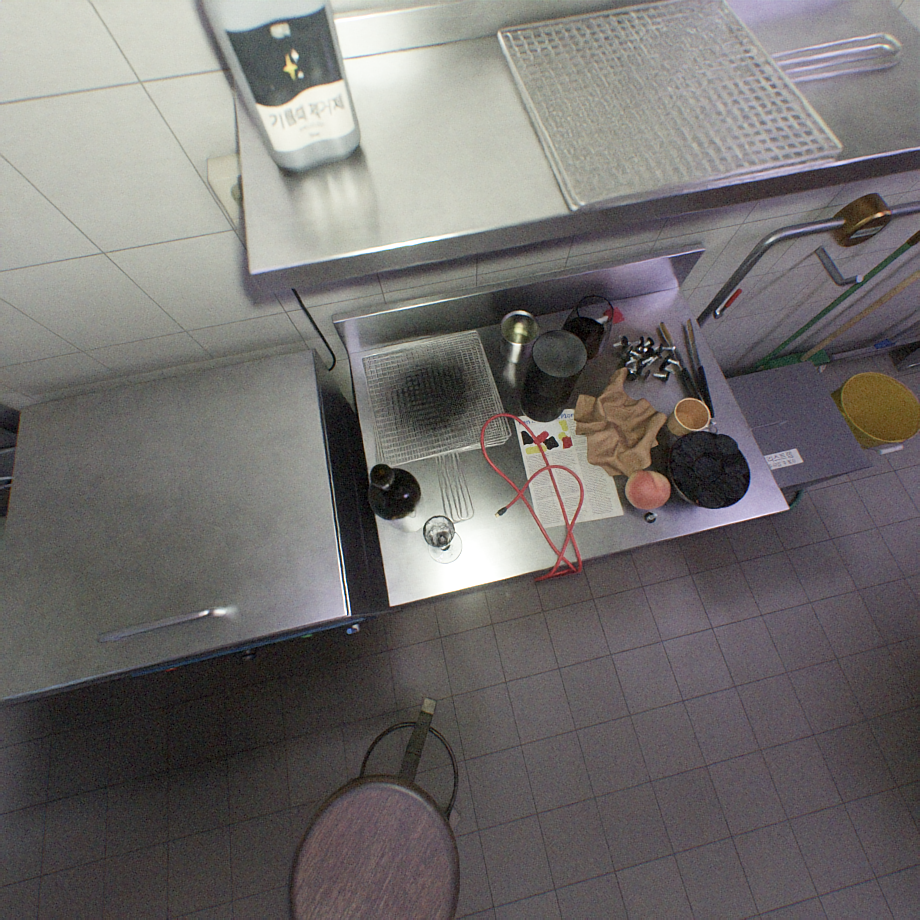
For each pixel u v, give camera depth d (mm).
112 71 463
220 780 1430
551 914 1308
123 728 1483
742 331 1411
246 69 341
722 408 940
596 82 457
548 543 845
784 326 1449
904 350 1963
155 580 764
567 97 462
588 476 890
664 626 1579
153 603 751
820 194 893
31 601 754
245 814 1398
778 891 1322
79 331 781
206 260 705
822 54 475
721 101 446
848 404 1781
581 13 498
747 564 1650
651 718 1480
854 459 1426
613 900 1318
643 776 1424
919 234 1001
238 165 558
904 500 1729
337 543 784
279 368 908
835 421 1473
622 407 926
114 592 758
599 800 1403
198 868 1352
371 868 856
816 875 1334
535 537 850
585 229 431
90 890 1336
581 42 494
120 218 610
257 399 883
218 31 323
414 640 1570
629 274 958
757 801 1399
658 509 866
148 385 897
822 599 1605
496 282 916
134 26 435
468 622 1589
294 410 874
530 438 920
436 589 818
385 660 1548
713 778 1421
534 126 448
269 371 905
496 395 940
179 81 484
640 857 1353
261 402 881
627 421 927
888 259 1078
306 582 761
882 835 1366
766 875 1335
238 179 557
